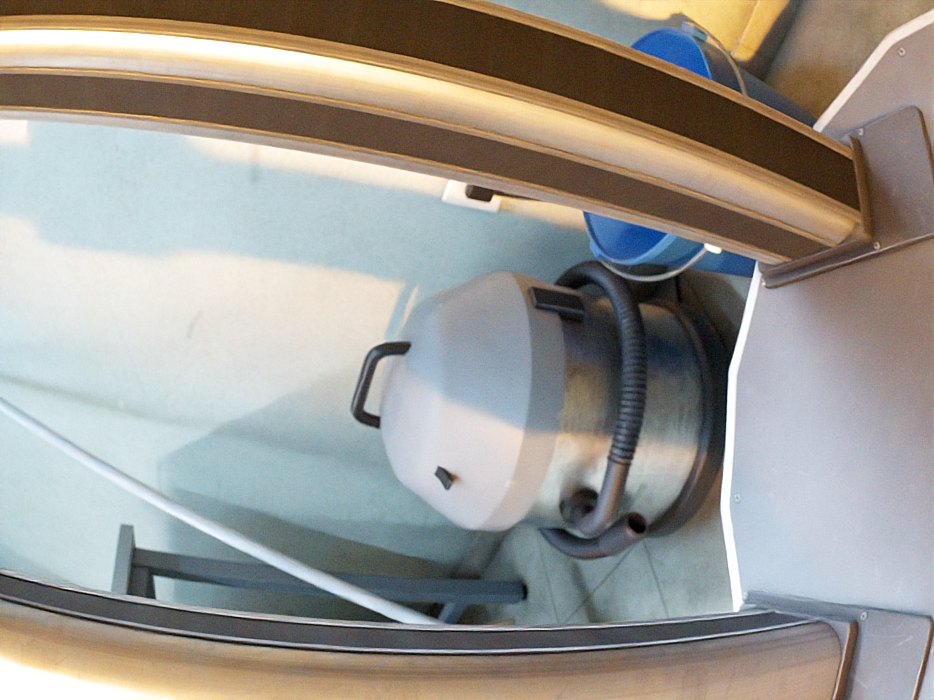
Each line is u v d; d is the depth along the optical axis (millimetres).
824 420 465
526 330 804
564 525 915
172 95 335
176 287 1048
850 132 453
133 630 276
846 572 413
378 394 1265
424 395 818
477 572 1719
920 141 373
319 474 1397
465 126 361
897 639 342
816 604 426
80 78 308
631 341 805
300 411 1269
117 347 1109
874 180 422
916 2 583
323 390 1241
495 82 339
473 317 832
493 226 1056
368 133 378
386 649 318
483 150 389
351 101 343
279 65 317
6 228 911
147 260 1005
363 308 1130
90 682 245
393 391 883
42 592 294
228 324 1113
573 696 314
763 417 534
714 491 943
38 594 288
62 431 1225
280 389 1226
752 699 348
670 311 965
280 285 1077
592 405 812
